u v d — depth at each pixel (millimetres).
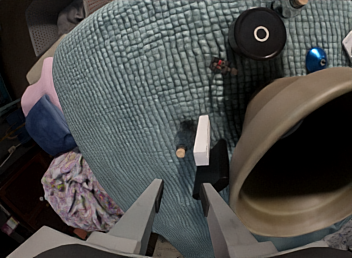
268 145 96
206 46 250
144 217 64
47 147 558
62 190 540
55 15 732
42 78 413
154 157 406
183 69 281
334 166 183
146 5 223
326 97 69
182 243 791
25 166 1069
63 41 285
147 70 293
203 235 659
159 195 93
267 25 152
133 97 333
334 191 167
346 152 164
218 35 235
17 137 1336
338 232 503
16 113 1312
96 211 635
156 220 650
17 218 815
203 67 273
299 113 80
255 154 102
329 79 75
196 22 230
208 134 277
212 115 322
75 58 301
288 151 276
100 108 364
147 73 297
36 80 559
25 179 1038
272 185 234
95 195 661
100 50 283
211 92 297
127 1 222
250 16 151
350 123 151
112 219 711
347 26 151
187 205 508
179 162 413
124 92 328
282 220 189
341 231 489
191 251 866
